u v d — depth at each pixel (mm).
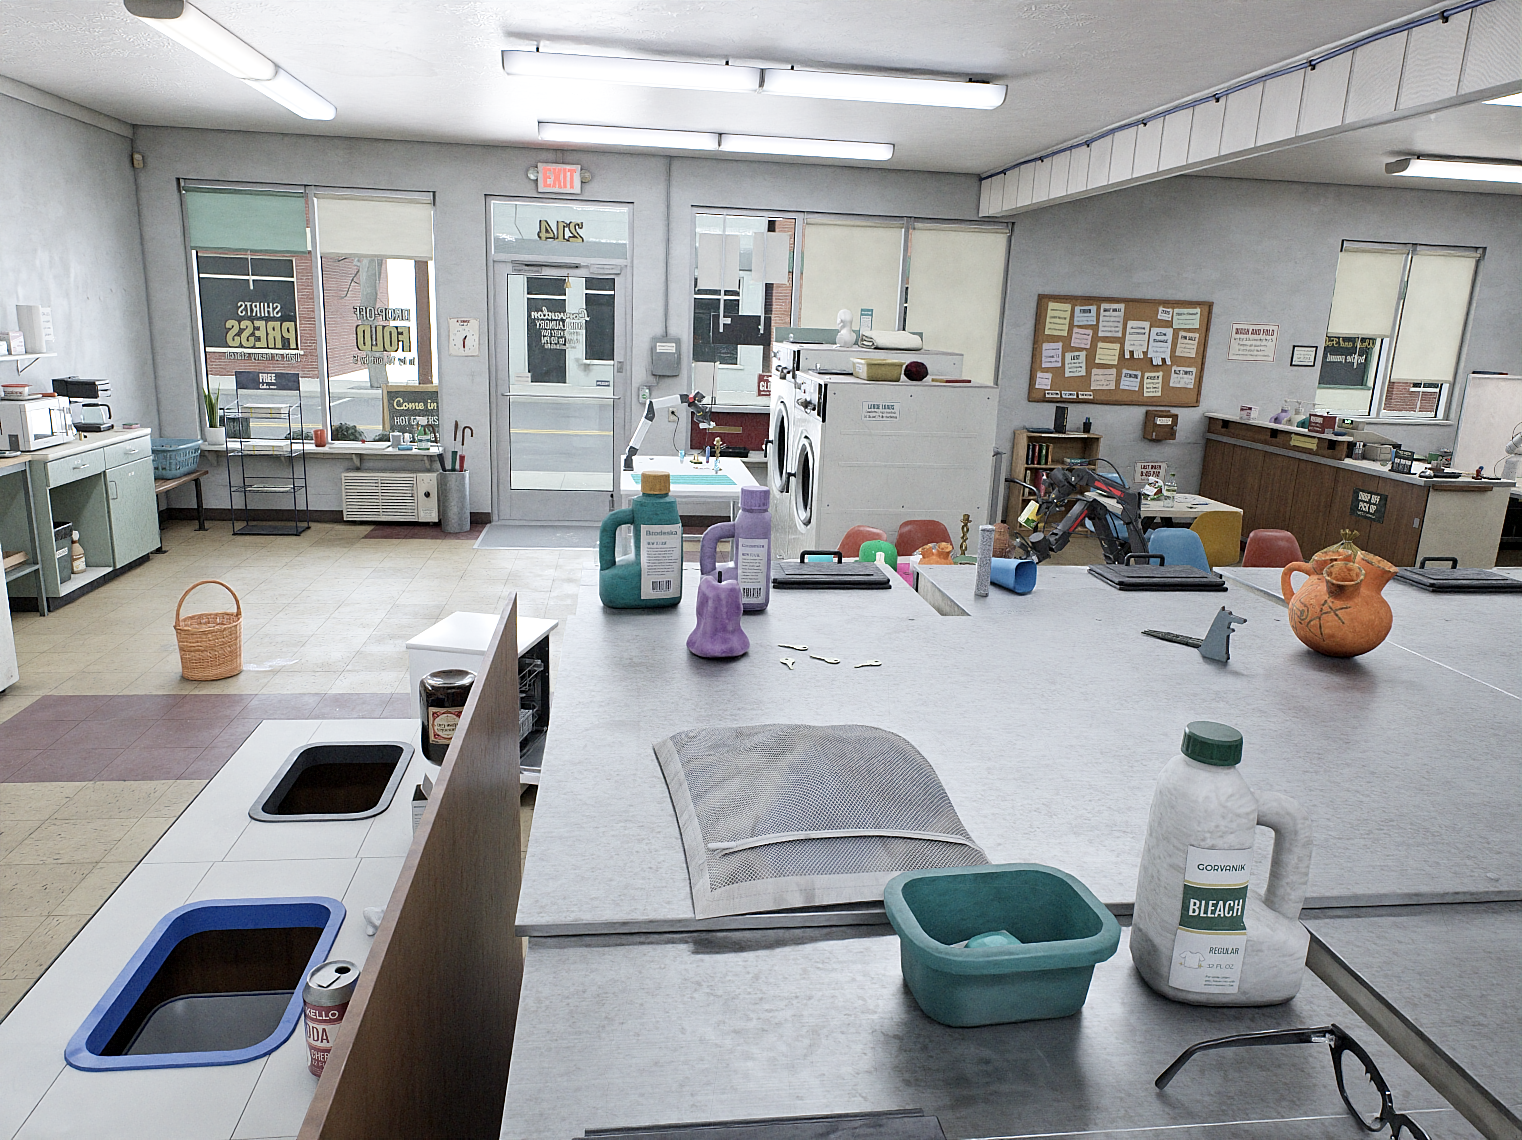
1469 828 1122
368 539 7991
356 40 4923
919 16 4168
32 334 6181
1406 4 3777
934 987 786
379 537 8072
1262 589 2200
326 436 8466
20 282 6297
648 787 1142
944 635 1736
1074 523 4299
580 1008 799
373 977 915
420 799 1697
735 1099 713
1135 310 8947
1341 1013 829
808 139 7143
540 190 8099
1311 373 9297
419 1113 1121
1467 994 860
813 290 8638
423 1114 1145
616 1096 712
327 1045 1149
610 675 1485
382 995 937
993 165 8038
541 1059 744
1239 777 802
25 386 5816
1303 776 1238
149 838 3515
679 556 1863
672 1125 664
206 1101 1138
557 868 970
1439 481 6773
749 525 1835
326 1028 1144
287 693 4841
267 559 7268
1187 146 5443
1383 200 8995
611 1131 658
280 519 8503
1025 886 883
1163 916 821
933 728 1339
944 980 779
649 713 1351
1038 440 9125
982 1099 722
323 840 1693
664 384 8623
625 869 973
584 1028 777
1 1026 1240
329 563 7226
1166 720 1398
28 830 3535
